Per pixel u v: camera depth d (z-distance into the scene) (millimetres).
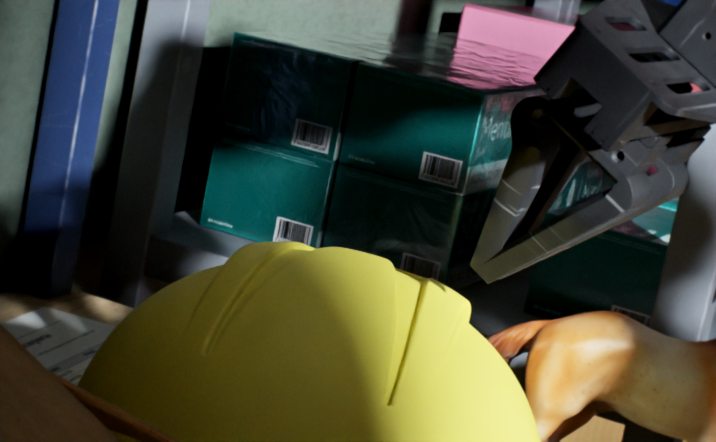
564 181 626
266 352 583
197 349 590
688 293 1058
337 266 631
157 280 1243
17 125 1119
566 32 1689
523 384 1112
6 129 1109
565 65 524
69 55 1112
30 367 349
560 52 525
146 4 1232
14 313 1093
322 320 596
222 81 1375
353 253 656
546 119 586
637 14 575
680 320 1062
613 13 555
